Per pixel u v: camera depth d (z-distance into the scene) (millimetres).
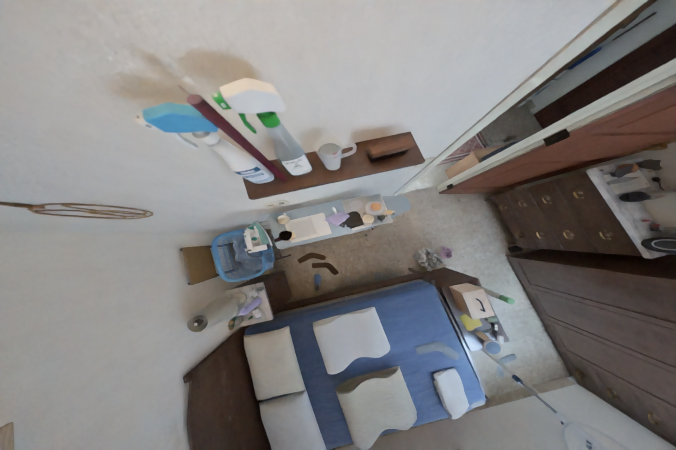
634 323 1003
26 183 326
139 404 625
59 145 261
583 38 273
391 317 1164
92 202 449
